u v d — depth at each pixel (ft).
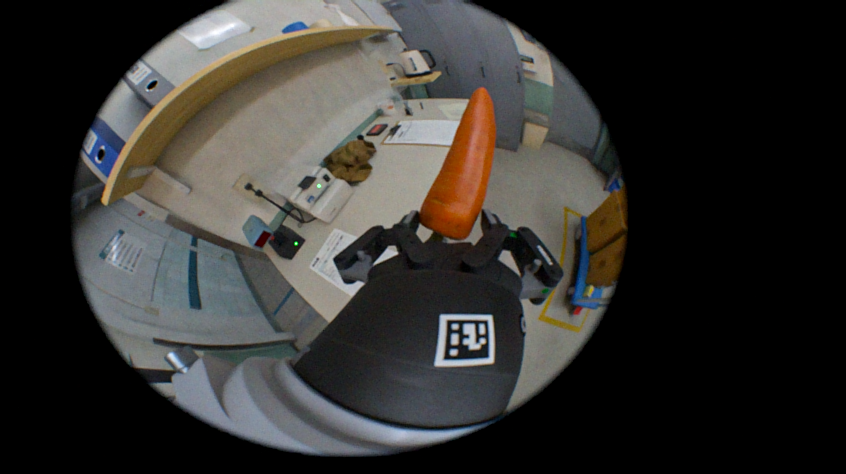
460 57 1.418
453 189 0.379
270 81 1.052
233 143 1.186
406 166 1.463
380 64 1.776
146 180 0.633
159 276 2.066
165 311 1.407
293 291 4.448
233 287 4.461
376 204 1.398
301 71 1.179
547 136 2.013
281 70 1.031
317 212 1.367
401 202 1.285
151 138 0.369
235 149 1.231
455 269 0.209
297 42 0.585
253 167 1.456
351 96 1.839
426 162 1.369
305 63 1.127
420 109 1.960
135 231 2.124
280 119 1.400
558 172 1.860
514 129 2.378
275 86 1.127
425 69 1.694
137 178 0.459
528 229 0.208
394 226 0.419
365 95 1.988
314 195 1.400
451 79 2.294
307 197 1.353
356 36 0.912
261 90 1.061
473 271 0.175
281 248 1.458
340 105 1.809
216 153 1.107
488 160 0.339
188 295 2.494
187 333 1.319
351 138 2.221
